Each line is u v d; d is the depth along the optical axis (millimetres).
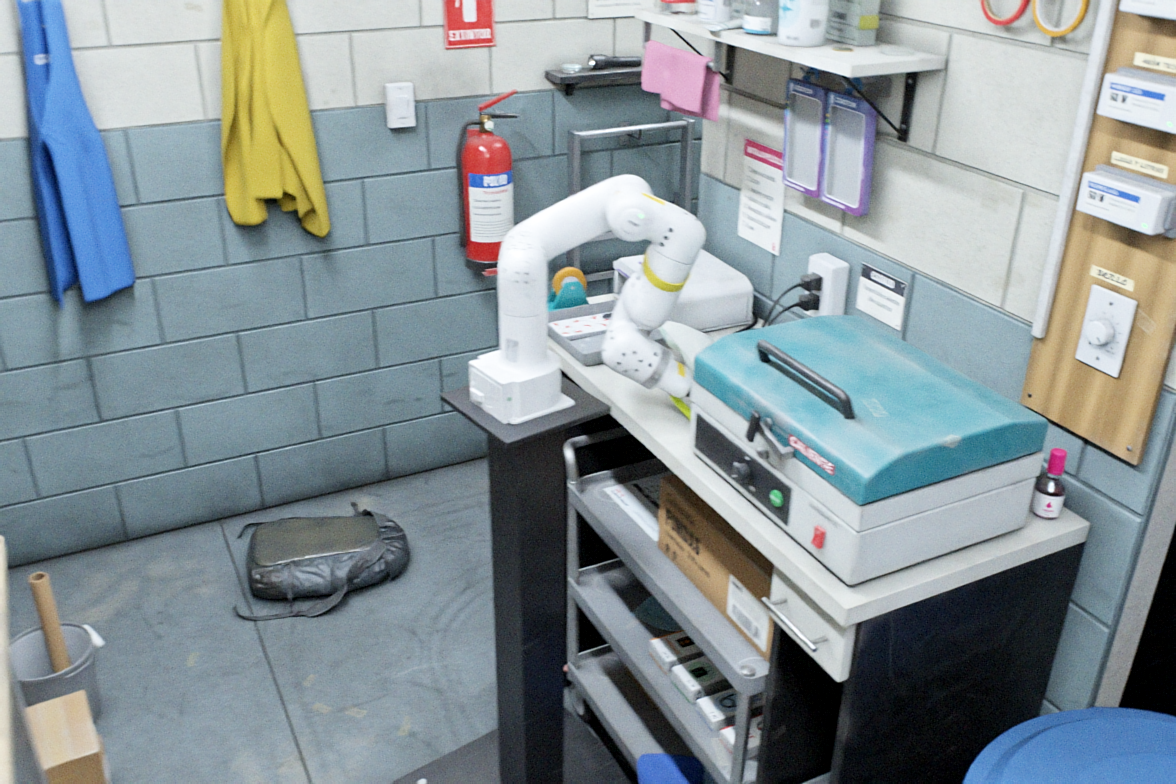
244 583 3002
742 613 1844
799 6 1725
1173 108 1305
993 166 1650
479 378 1825
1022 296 1649
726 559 1858
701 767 2210
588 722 2540
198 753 2437
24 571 3037
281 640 2789
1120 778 1424
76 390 2927
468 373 3470
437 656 2741
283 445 3278
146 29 2643
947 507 1474
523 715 2118
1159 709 1812
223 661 2714
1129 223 1392
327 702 2589
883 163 1869
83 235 2653
